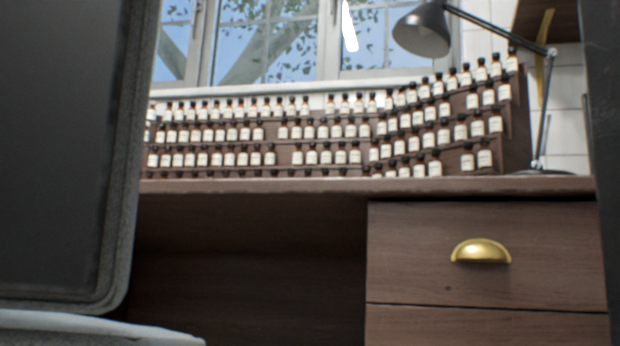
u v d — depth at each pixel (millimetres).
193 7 2310
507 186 975
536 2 1642
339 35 2173
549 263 954
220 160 1799
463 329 956
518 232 980
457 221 1009
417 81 1906
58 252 449
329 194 1061
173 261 1884
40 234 451
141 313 1858
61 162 463
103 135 469
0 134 466
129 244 490
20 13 488
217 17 2393
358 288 1716
